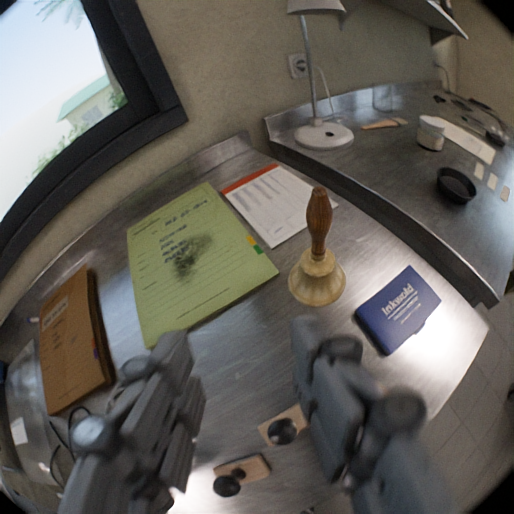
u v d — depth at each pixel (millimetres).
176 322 297
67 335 320
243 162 531
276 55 418
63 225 426
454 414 502
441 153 381
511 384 340
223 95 448
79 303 363
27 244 365
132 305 349
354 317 246
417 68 632
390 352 193
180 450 51
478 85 674
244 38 352
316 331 78
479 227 241
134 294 350
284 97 525
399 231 362
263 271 312
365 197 391
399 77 639
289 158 560
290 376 226
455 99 654
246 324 281
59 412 231
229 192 454
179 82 375
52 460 144
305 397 76
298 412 181
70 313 354
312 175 533
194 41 314
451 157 364
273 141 572
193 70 368
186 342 89
